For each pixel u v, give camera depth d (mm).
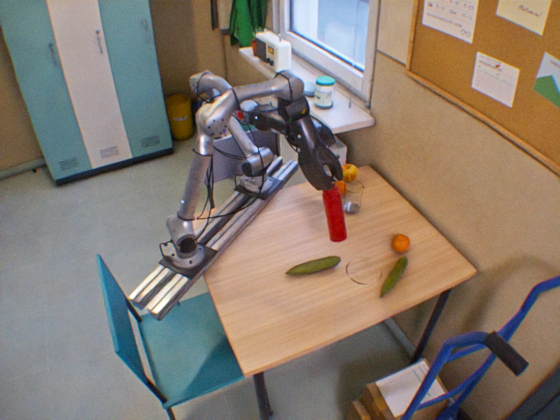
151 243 2377
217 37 3098
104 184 2847
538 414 1064
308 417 1581
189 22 2923
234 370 1279
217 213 1382
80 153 2719
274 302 1146
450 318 1435
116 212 2601
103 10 2199
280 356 1013
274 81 1001
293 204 1479
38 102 2355
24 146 2905
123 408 1589
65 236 2424
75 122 2565
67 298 2046
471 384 1195
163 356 1314
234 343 1043
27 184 2882
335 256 1226
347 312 1115
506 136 960
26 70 2190
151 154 3059
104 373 1716
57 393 1613
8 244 2363
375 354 1805
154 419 1560
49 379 1664
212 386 1234
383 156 1573
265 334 1065
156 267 2231
